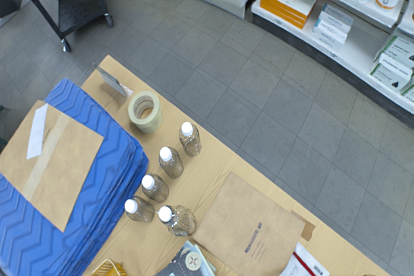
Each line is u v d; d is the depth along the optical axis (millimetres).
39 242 488
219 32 1846
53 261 478
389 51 1238
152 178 563
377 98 1433
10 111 1818
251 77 1648
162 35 1901
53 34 2153
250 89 1611
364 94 1503
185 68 1736
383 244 1127
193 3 2025
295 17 1490
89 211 520
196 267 550
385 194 1230
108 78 765
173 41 1859
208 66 1722
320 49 1499
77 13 1915
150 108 786
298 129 1464
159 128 754
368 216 1198
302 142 1428
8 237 498
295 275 548
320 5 1621
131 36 1946
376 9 1081
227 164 687
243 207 631
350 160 1343
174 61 1774
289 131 1465
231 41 1796
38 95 1839
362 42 1450
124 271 587
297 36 1565
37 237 492
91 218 522
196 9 1987
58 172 545
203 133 731
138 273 591
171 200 663
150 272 590
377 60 1281
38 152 574
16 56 2117
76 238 501
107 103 816
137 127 732
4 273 472
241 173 672
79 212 516
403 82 1189
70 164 551
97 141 569
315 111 1499
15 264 474
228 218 624
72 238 498
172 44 1847
